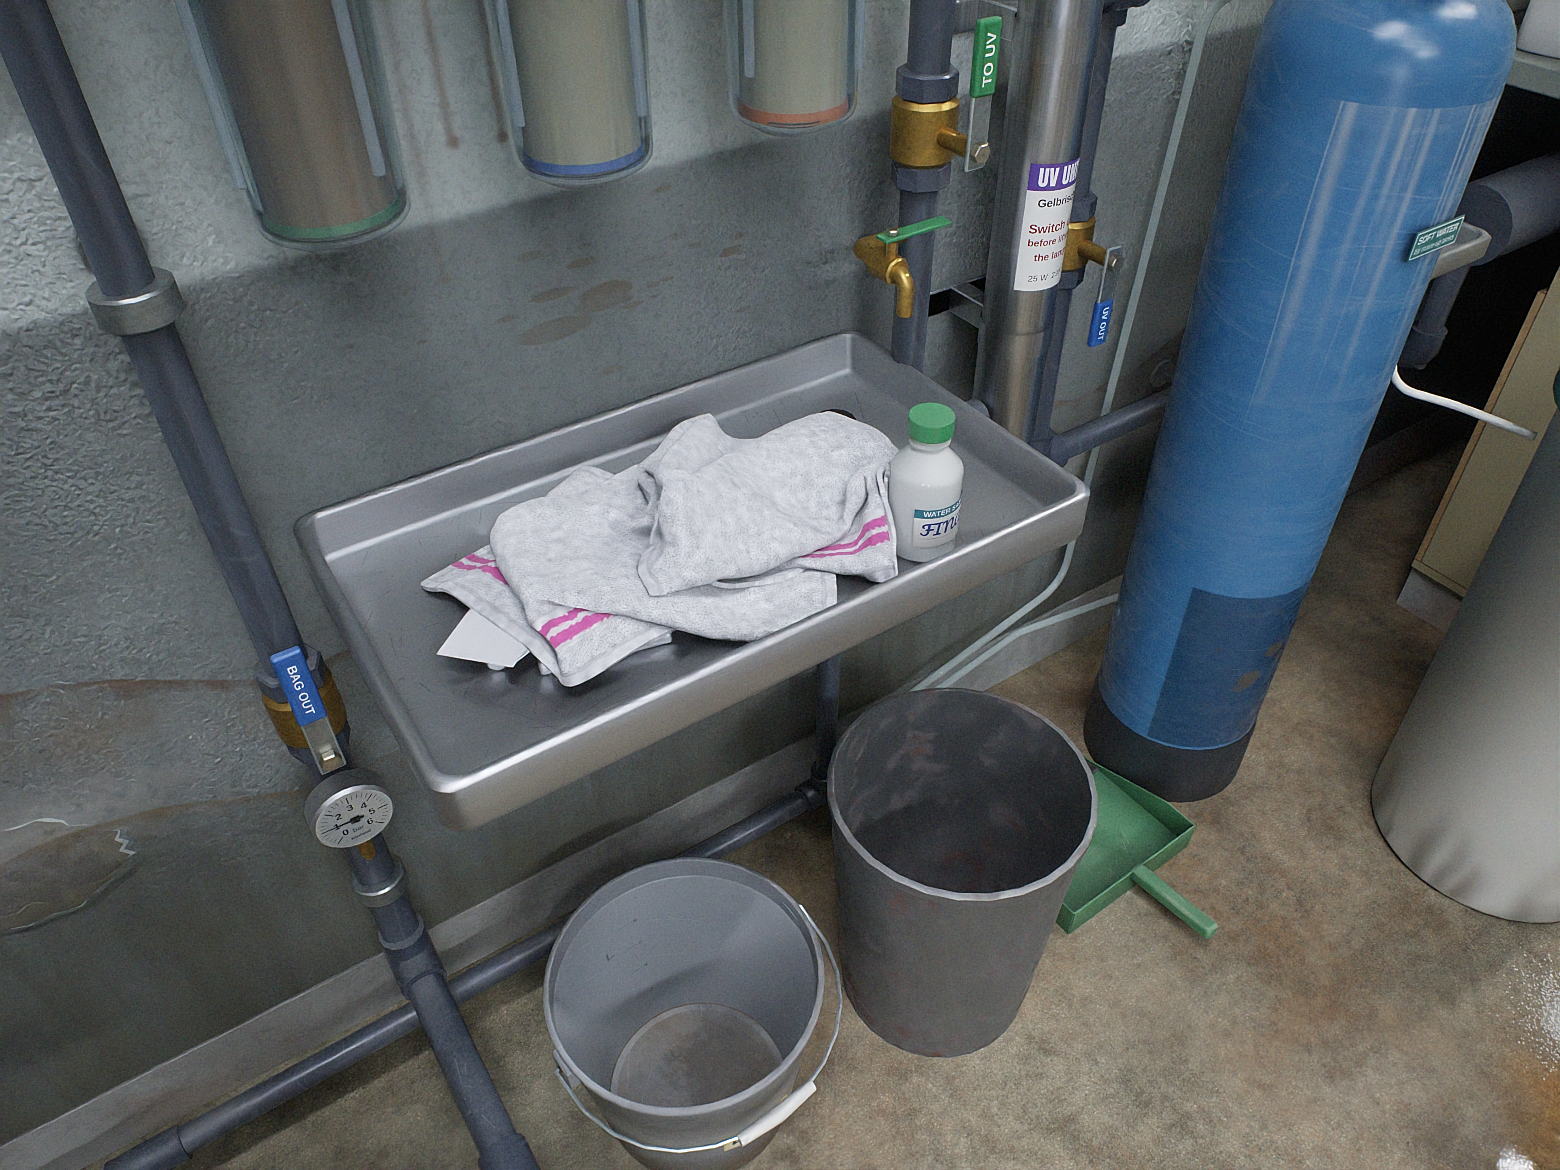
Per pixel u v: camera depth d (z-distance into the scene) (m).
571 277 0.991
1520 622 1.272
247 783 1.100
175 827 1.080
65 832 1.011
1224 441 1.265
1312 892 1.521
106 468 0.858
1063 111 1.024
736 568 0.888
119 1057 1.206
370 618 0.920
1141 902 1.514
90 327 0.797
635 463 1.084
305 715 0.876
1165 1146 1.271
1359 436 1.248
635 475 1.031
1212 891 1.525
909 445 0.924
